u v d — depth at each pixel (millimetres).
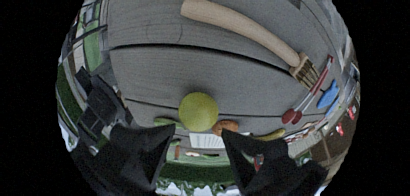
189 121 149
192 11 86
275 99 218
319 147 1834
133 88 193
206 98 161
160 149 71
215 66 166
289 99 221
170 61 158
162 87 193
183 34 131
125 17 93
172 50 147
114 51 130
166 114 250
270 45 113
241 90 199
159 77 177
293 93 207
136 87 191
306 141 1780
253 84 189
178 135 332
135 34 120
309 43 115
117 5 69
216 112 164
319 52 120
